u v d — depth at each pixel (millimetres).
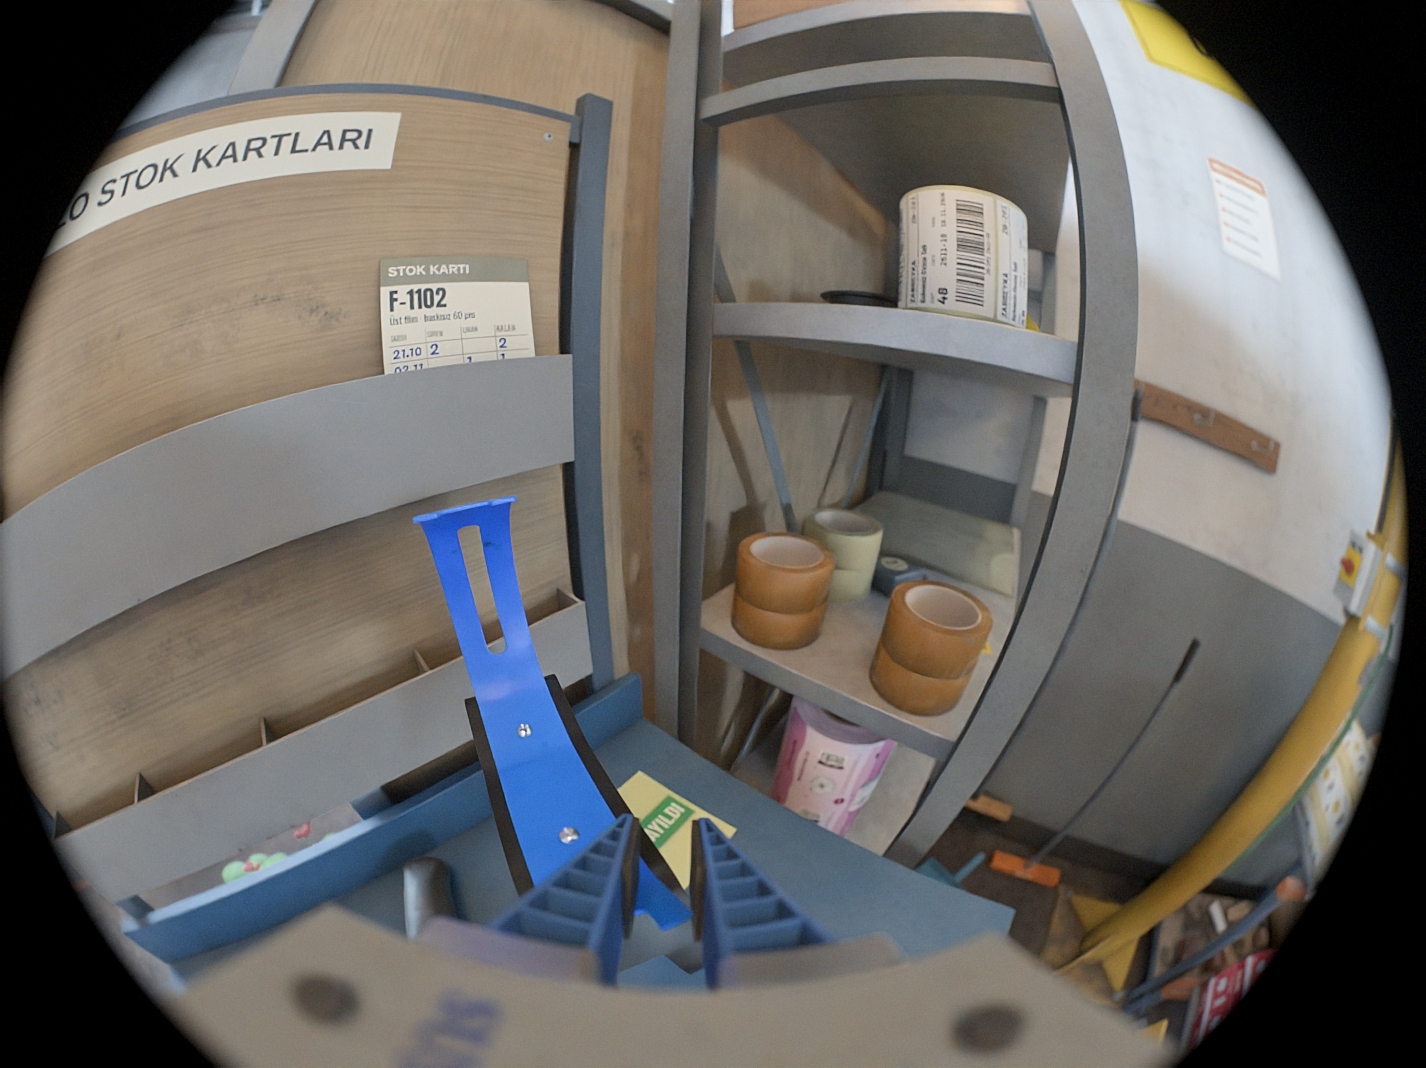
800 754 506
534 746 172
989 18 100
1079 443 192
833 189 634
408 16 102
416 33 120
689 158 289
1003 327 229
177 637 127
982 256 221
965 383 920
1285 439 307
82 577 54
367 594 239
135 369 76
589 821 132
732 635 503
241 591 165
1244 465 431
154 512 95
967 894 273
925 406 1010
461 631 188
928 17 131
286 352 155
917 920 261
